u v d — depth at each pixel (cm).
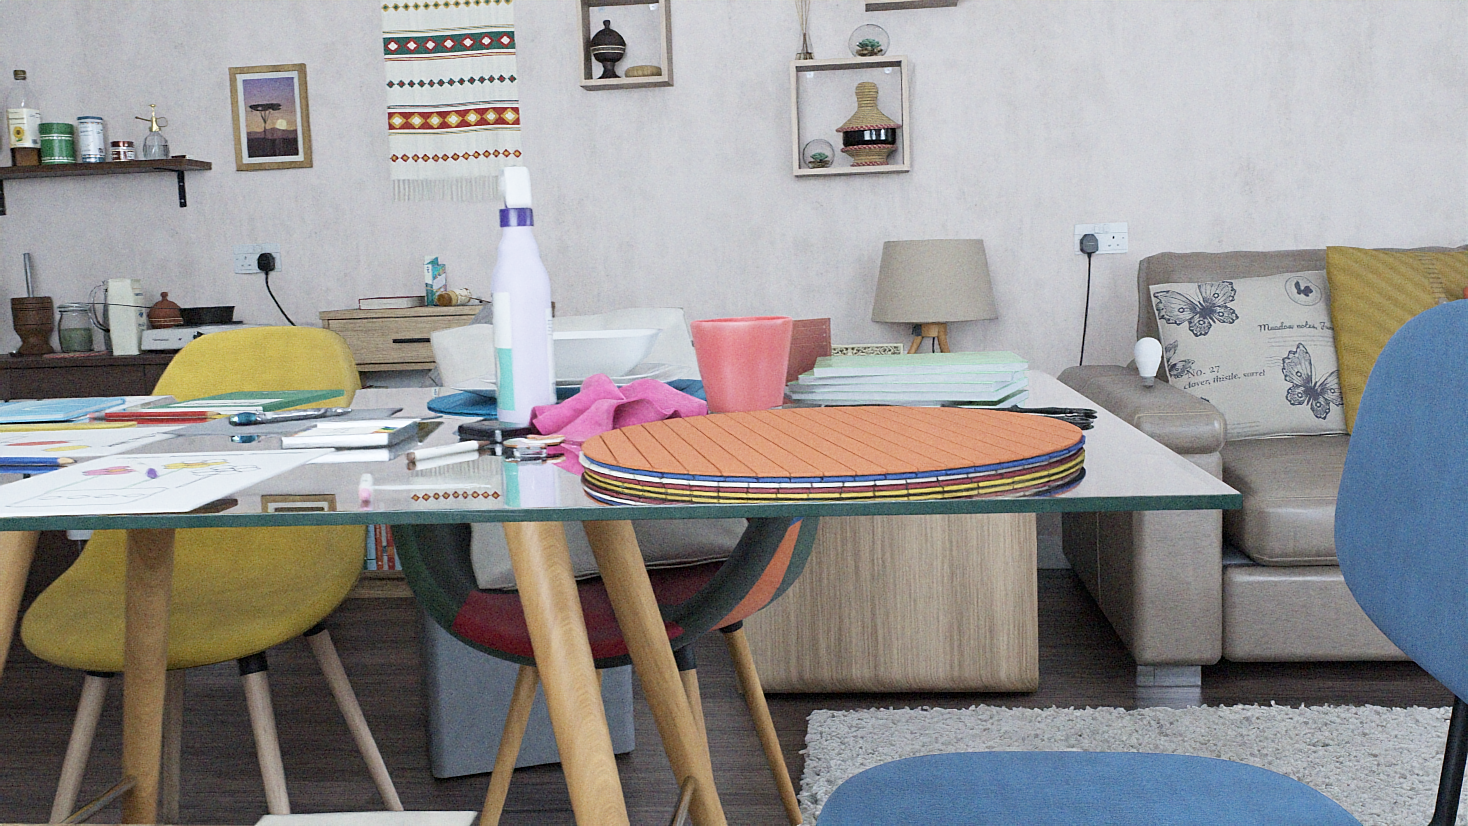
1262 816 101.5
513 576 185.7
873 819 103.7
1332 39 360.8
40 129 387.4
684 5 377.4
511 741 187.3
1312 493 267.6
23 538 126.6
